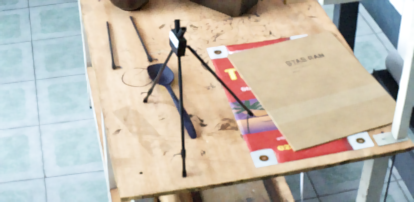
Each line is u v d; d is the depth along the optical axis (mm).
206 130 1554
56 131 2922
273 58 1737
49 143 2865
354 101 1574
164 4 1992
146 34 1879
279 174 1426
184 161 1439
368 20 3377
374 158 1438
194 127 1551
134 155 1510
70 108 3037
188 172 1453
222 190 2293
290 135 1505
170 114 1609
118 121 1605
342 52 1731
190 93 1664
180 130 1562
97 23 1941
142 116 1612
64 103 3067
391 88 2796
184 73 1729
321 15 1882
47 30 3543
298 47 1764
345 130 1497
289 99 1604
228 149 1497
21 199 2619
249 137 1520
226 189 2295
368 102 1566
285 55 1742
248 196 2258
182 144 1439
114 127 1590
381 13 1976
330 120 1530
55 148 2838
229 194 2275
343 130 1498
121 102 1659
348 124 1512
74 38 3467
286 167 1434
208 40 1833
